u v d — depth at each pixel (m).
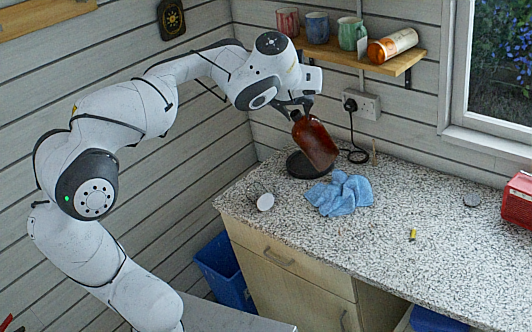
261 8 1.636
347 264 1.241
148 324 0.715
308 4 1.539
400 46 1.322
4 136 0.979
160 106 0.683
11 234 1.038
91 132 0.589
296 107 1.813
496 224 1.424
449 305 1.145
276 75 0.897
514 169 1.516
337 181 1.472
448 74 1.453
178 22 1.469
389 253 1.291
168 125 0.715
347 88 1.638
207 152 1.792
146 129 0.670
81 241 0.610
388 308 1.626
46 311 1.173
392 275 1.221
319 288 1.402
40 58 1.035
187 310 1.124
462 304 1.150
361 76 1.579
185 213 1.737
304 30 1.536
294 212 1.406
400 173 1.623
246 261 1.557
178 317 0.770
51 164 0.554
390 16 1.425
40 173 0.563
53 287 1.196
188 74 0.825
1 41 0.903
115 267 0.683
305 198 1.469
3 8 0.889
